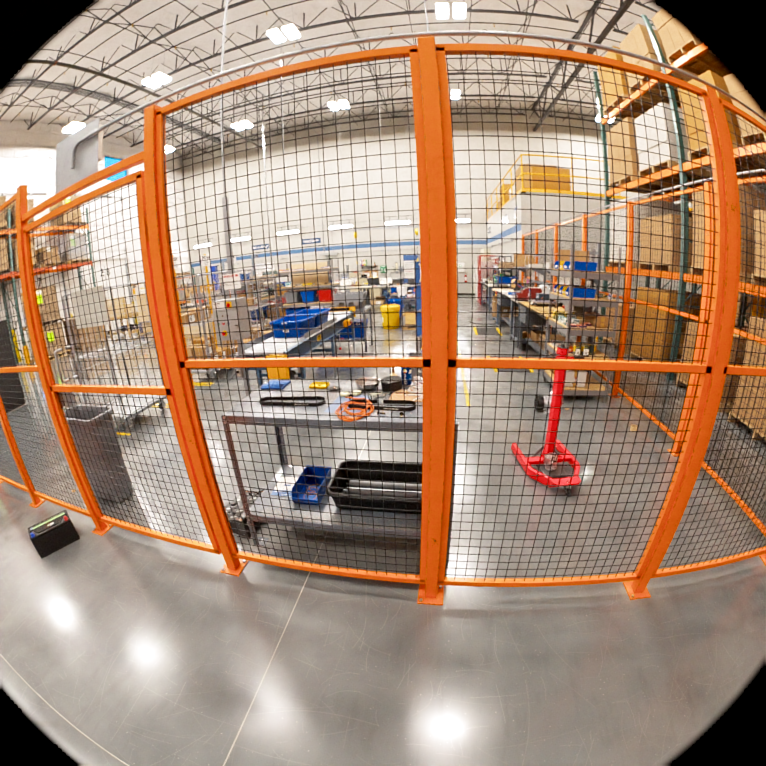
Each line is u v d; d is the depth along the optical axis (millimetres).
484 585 1590
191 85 1043
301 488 2228
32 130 7654
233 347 5980
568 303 3629
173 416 1572
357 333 6790
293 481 2327
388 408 1747
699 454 1159
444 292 1162
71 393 1738
